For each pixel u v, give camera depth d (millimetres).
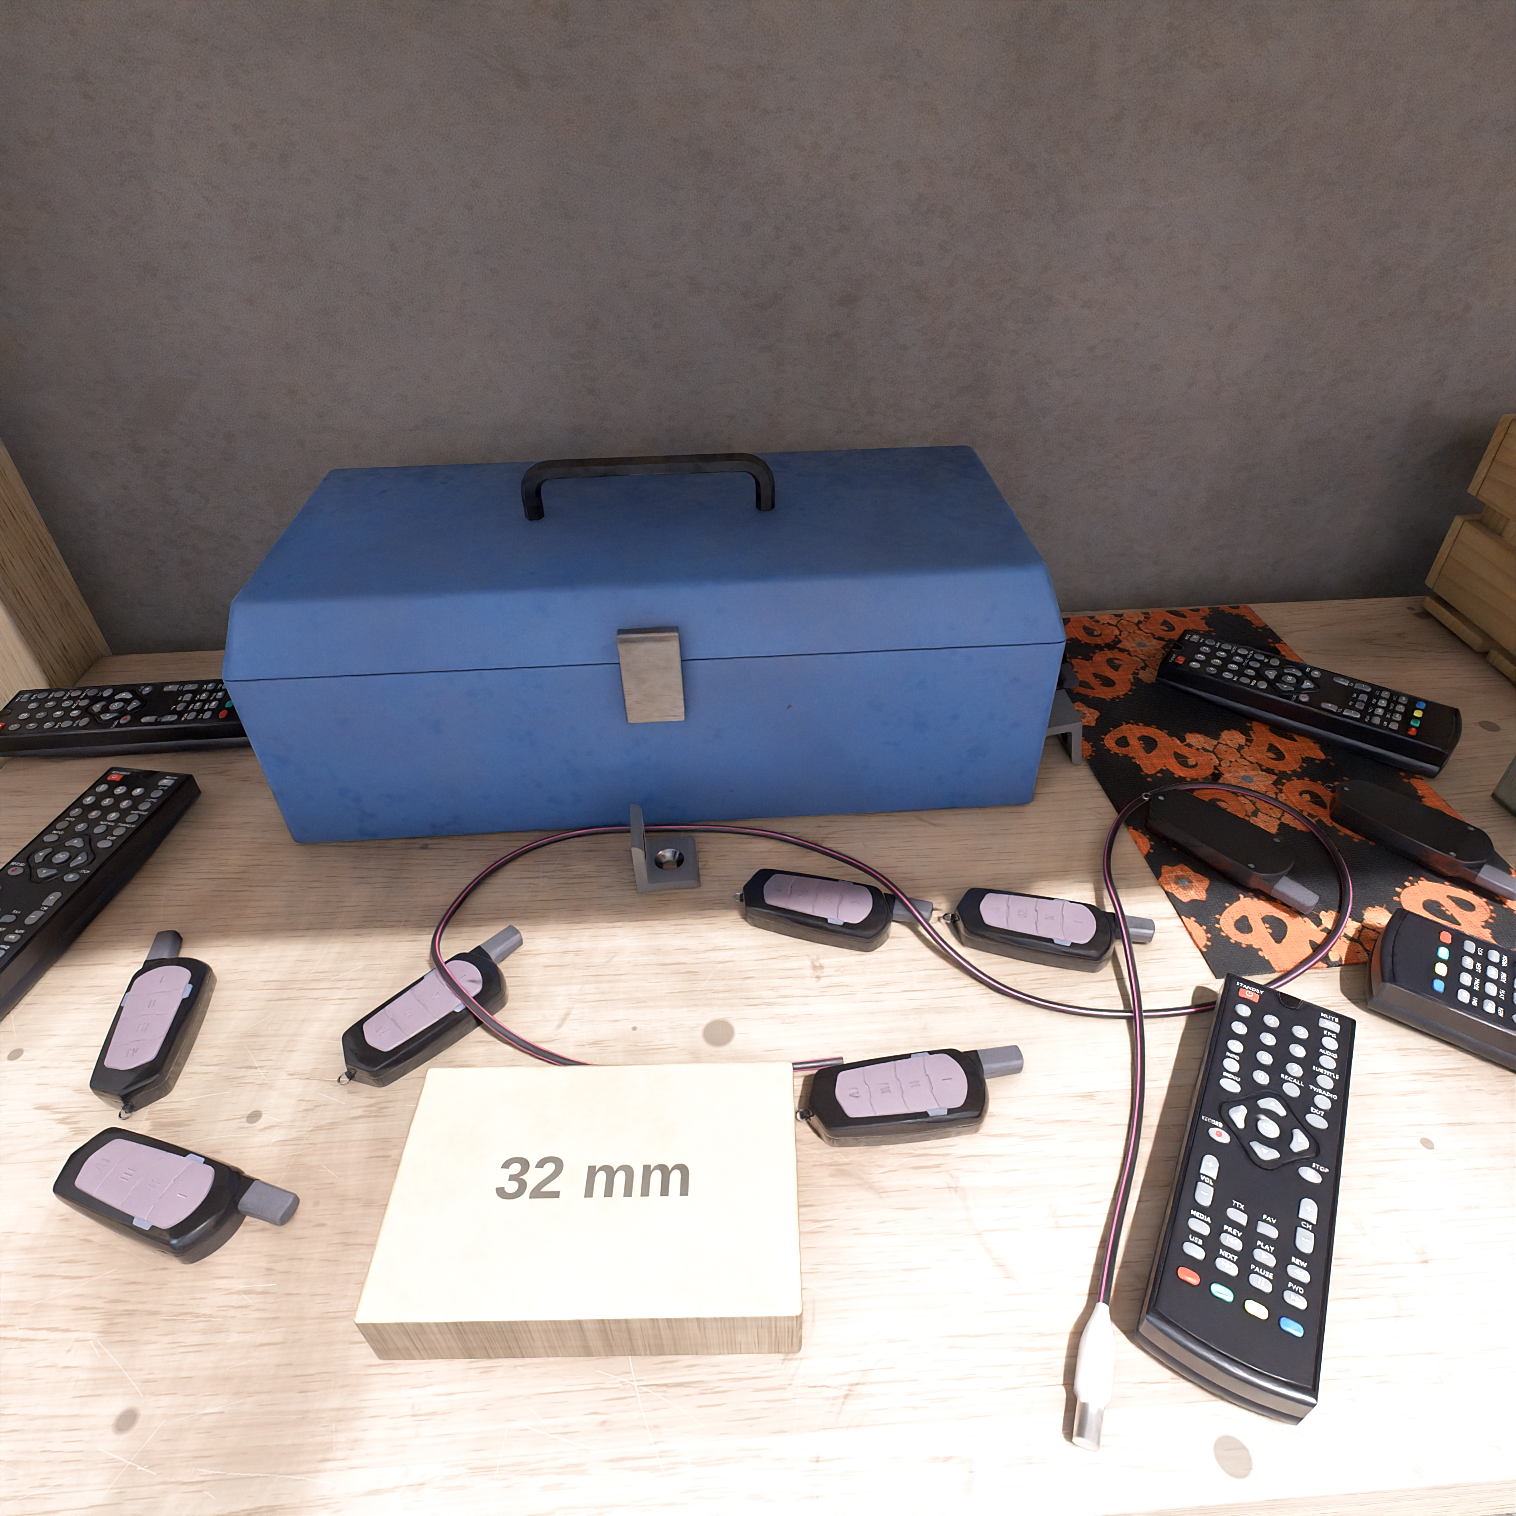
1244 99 558
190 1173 351
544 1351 311
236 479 659
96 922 468
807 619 448
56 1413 305
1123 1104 384
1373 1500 293
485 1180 330
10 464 586
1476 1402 302
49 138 533
